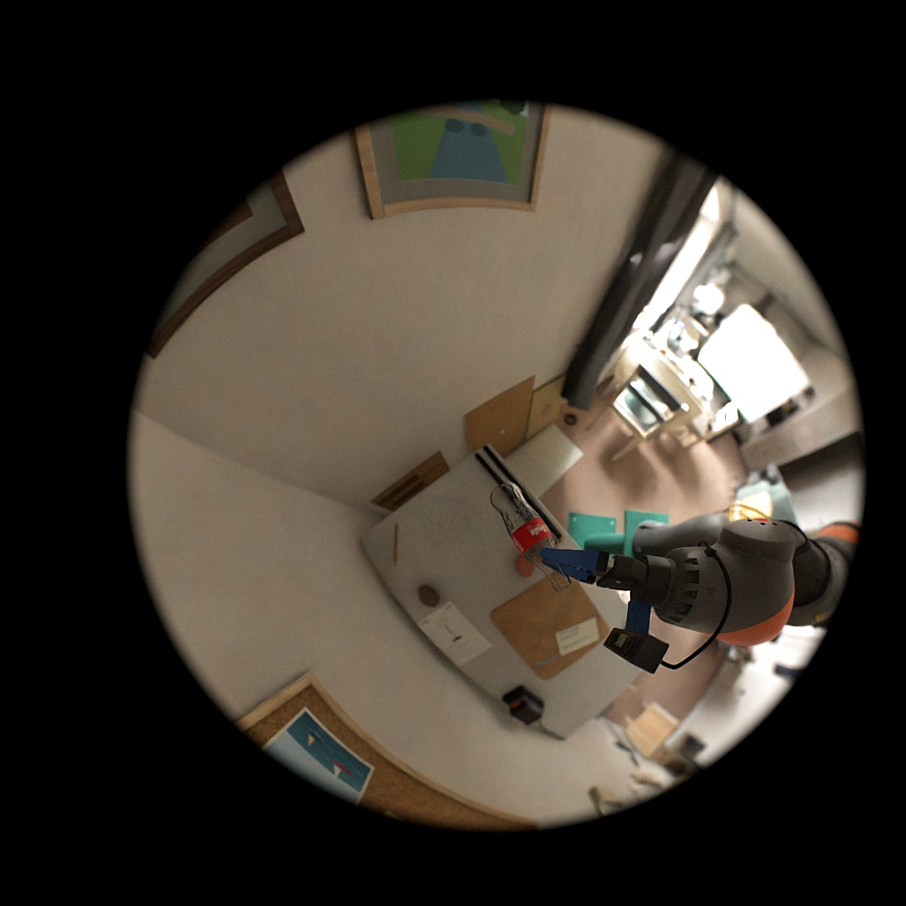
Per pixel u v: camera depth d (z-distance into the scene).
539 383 1.063
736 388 1.069
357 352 0.310
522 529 0.243
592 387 1.083
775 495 0.821
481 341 0.532
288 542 0.280
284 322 0.155
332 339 0.248
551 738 0.300
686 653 0.852
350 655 0.220
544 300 0.515
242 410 0.177
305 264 0.112
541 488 1.384
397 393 0.486
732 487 1.549
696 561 0.127
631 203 0.202
